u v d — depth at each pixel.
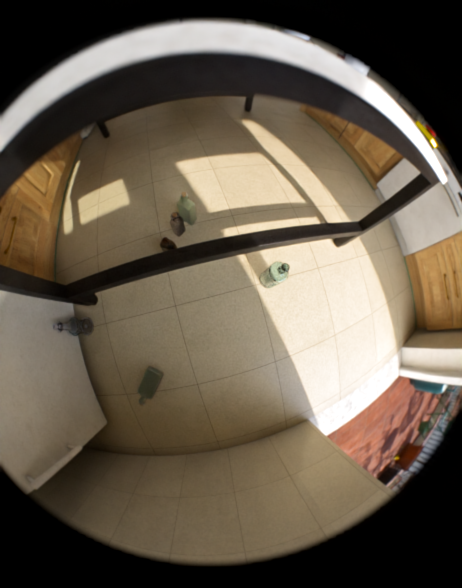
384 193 0.707
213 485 0.367
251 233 0.516
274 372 0.671
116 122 0.939
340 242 0.707
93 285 0.488
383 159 0.550
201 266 0.731
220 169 0.812
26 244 0.448
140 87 0.055
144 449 0.598
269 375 0.669
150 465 0.509
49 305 0.491
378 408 0.613
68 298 0.488
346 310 0.711
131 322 0.694
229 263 0.734
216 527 0.144
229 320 0.701
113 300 0.706
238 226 0.760
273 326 0.699
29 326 0.359
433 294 0.473
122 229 0.754
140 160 0.828
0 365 0.183
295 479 0.293
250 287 0.721
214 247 0.508
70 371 0.504
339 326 0.700
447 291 0.325
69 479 0.240
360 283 0.733
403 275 0.751
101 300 0.705
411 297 0.729
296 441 0.507
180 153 0.834
